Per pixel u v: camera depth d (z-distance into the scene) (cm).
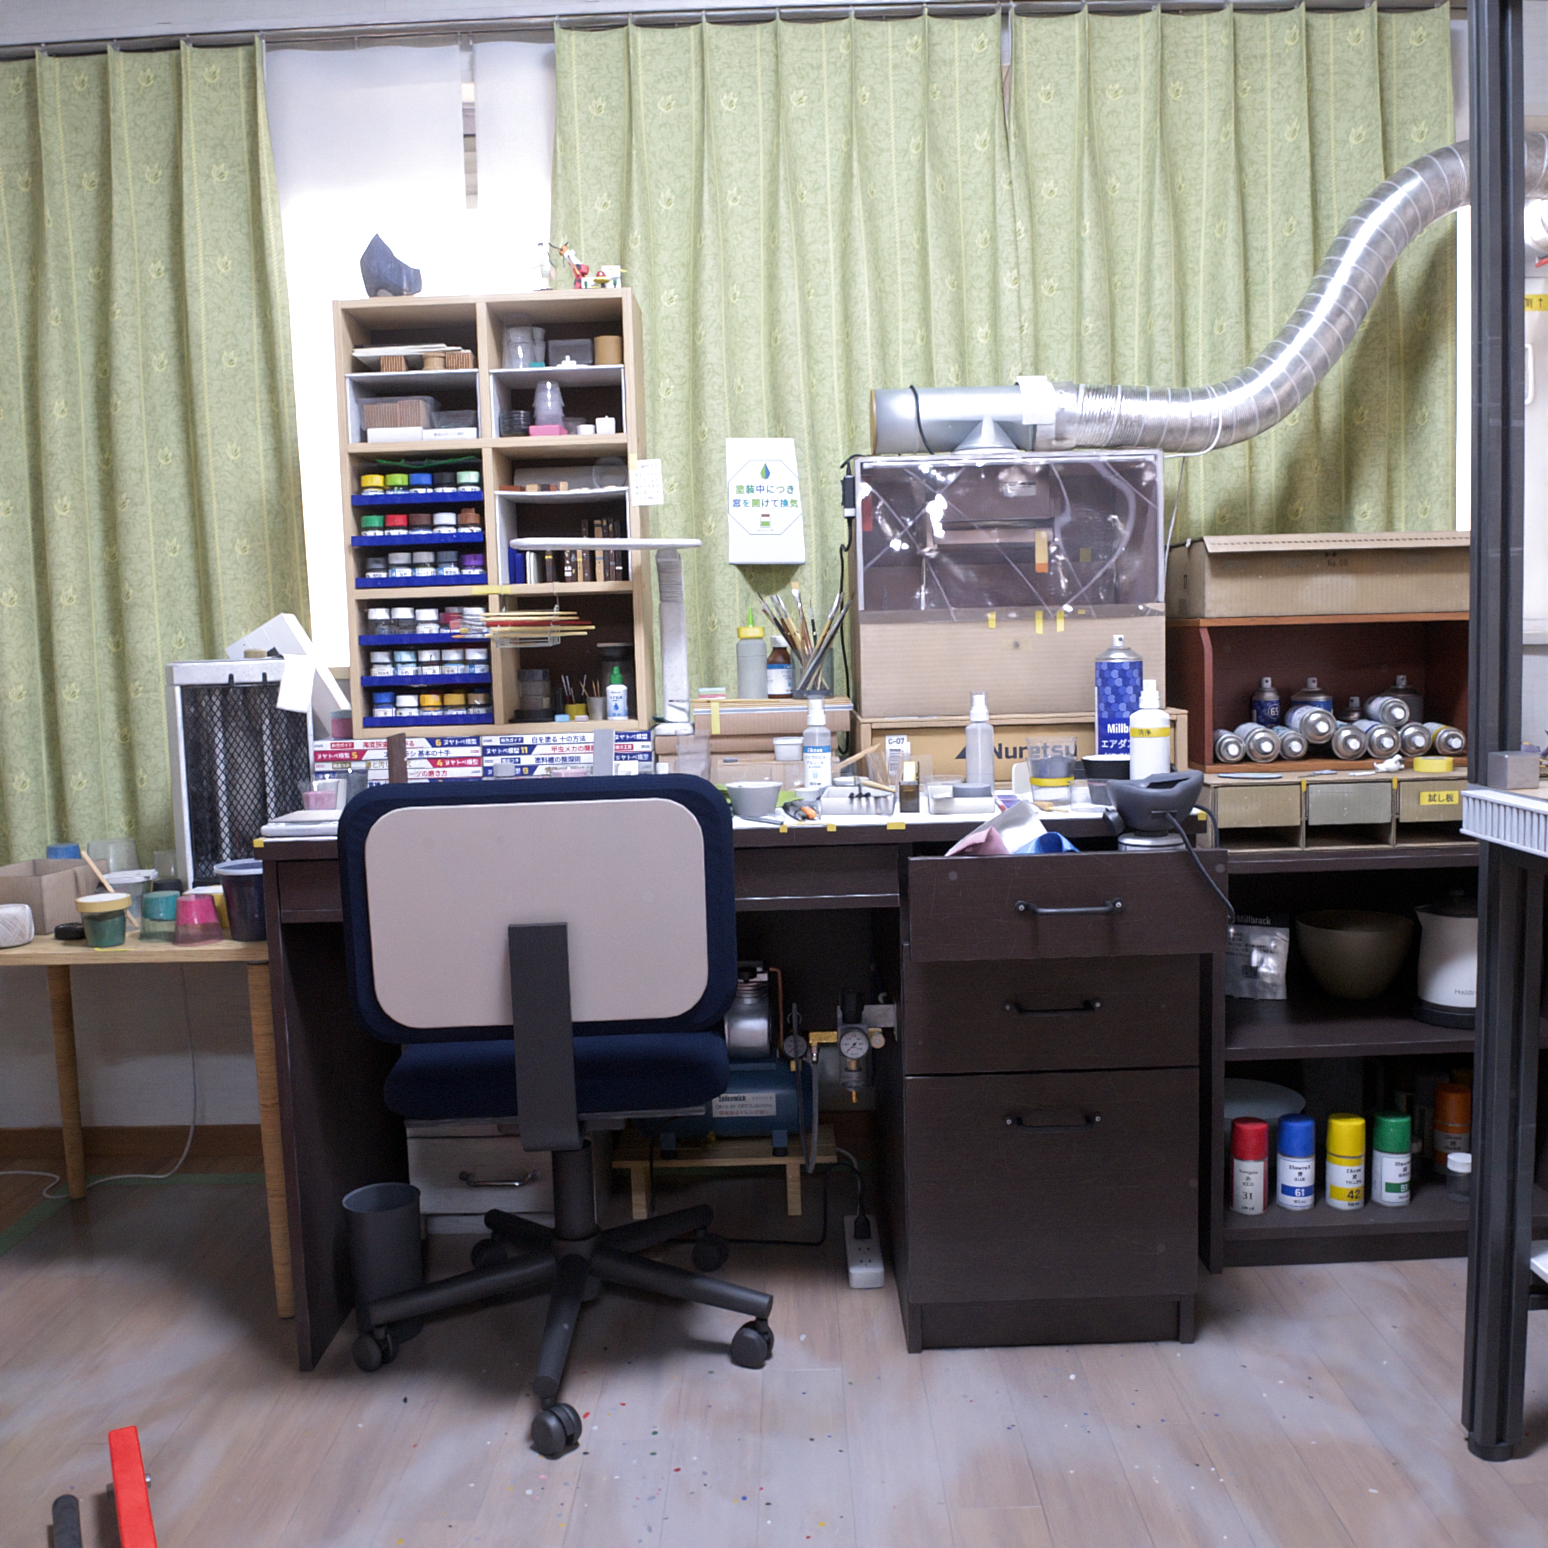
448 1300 183.0
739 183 240.9
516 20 240.2
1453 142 234.2
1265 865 197.3
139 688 244.1
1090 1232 180.1
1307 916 233.9
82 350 244.6
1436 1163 219.6
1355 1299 193.4
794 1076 227.7
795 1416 169.4
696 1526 148.4
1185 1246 180.2
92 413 246.4
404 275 213.4
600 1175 228.7
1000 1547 143.3
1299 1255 204.7
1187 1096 178.3
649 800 157.7
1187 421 216.1
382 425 215.0
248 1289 206.9
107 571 249.0
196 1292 206.1
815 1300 199.4
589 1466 160.0
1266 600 213.2
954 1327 184.5
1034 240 241.0
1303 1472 153.9
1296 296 237.6
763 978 227.0
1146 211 239.5
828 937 241.1
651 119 239.2
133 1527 135.8
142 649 243.4
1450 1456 155.4
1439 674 231.7
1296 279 237.4
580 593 222.0
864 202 236.8
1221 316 238.8
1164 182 235.8
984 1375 177.5
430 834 156.7
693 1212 207.7
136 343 239.8
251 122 239.2
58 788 252.1
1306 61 237.2
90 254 243.2
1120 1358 180.4
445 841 156.9
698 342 239.0
